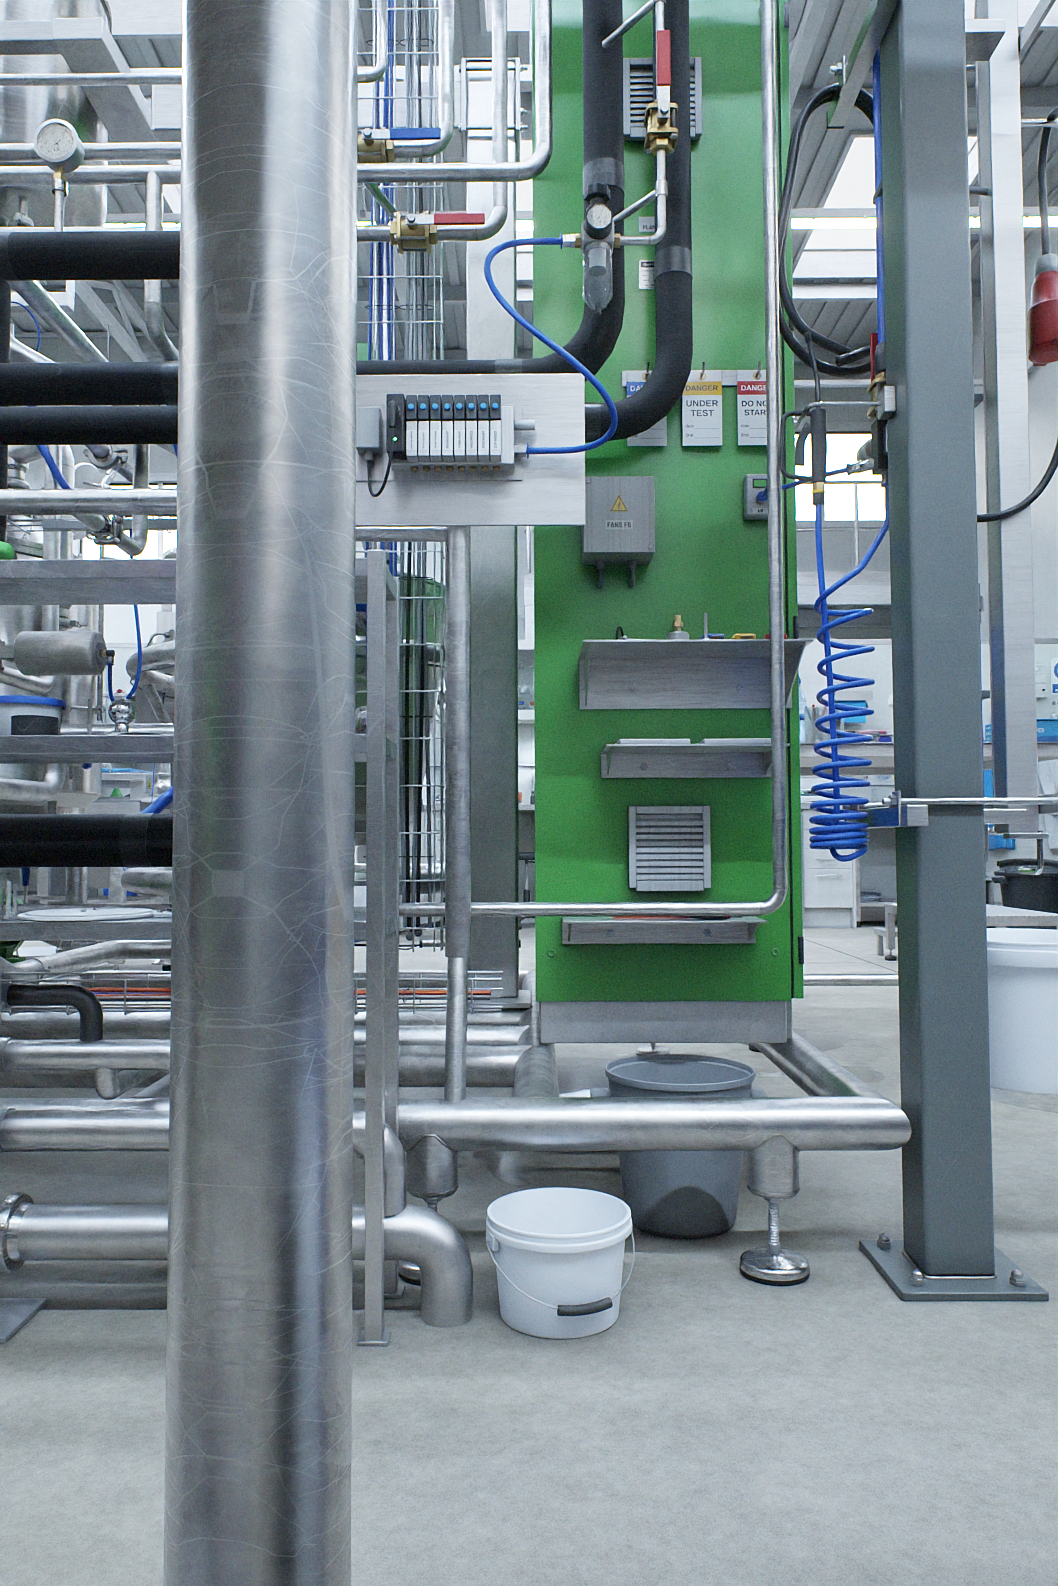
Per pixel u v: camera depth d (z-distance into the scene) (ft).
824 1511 3.338
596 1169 6.843
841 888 25.959
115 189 31.540
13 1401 4.014
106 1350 4.417
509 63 8.682
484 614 8.468
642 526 6.457
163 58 26.290
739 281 6.836
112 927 4.556
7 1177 6.719
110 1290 5.011
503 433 5.418
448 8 6.619
